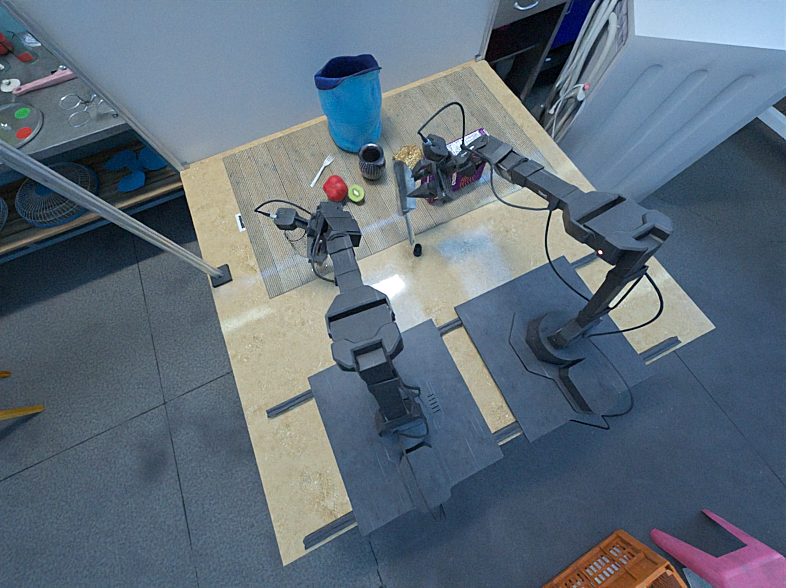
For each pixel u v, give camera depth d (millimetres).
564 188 500
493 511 1269
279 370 798
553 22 1471
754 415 1366
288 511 690
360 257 902
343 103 843
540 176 530
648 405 1391
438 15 974
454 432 711
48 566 1254
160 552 1256
